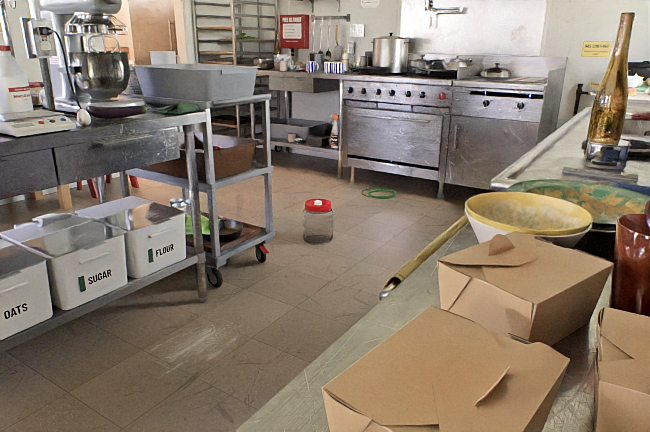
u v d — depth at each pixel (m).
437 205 3.699
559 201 0.658
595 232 0.719
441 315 0.374
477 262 0.459
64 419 1.590
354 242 3.006
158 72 2.258
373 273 2.607
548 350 0.328
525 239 0.520
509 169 1.072
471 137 3.516
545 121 3.413
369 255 2.826
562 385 0.397
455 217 3.450
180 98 2.251
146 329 2.087
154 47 5.133
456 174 3.654
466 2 3.990
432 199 3.839
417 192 4.013
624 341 0.345
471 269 0.455
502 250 0.489
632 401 0.298
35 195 3.726
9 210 3.511
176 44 4.944
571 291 0.426
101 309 2.238
